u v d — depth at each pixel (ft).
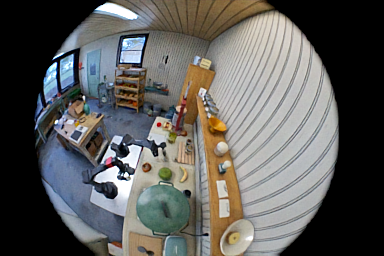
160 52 6.287
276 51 0.612
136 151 3.594
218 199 1.014
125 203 2.026
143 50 5.910
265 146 0.972
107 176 2.374
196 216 2.008
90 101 7.899
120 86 6.875
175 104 10.099
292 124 0.591
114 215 2.590
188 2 0.896
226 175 1.335
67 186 1.599
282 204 0.406
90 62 4.999
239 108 1.714
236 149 1.582
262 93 1.123
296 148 0.499
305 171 0.304
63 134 1.839
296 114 0.532
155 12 1.637
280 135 0.759
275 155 0.779
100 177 2.201
